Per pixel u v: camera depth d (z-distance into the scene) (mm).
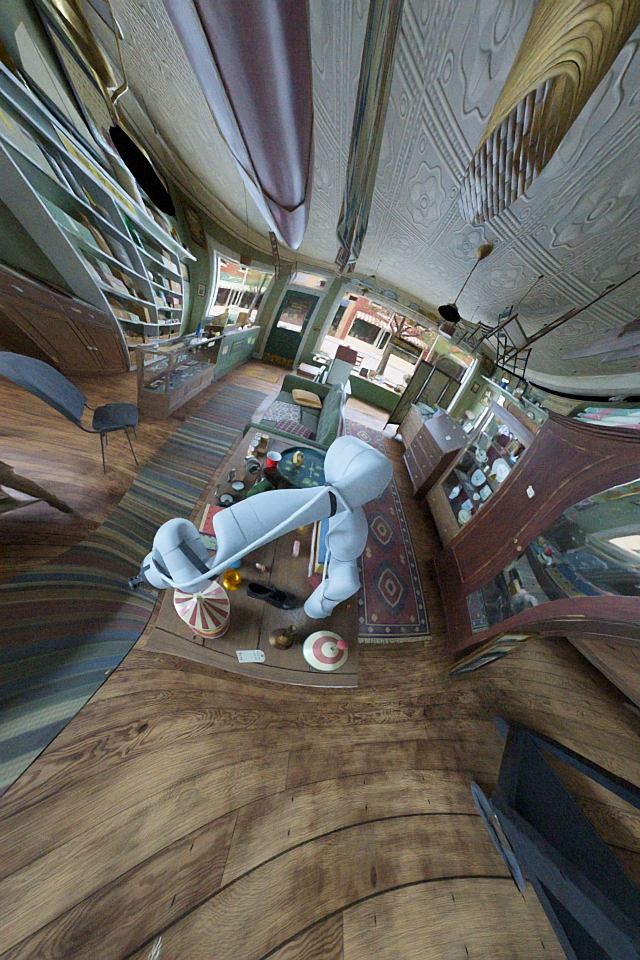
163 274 3198
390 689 1195
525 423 1724
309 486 1390
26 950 622
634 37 1004
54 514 1160
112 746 732
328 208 2000
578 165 1200
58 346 2176
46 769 706
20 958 618
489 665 1509
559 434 1098
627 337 1184
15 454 1375
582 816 1026
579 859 940
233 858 700
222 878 686
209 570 260
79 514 1203
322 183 1823
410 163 1401
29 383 1043
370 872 777
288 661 658
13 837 665
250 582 848
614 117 1105
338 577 657
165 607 599
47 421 1670
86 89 2541
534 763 1053
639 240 1378
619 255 1442
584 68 460
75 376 2329
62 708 755
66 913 638
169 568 246
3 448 1387
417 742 1004
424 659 1465
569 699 1589
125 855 669
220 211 3240
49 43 2413
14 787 692
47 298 2097
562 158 1194
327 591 676
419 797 905
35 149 2103
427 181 1420
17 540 1039
